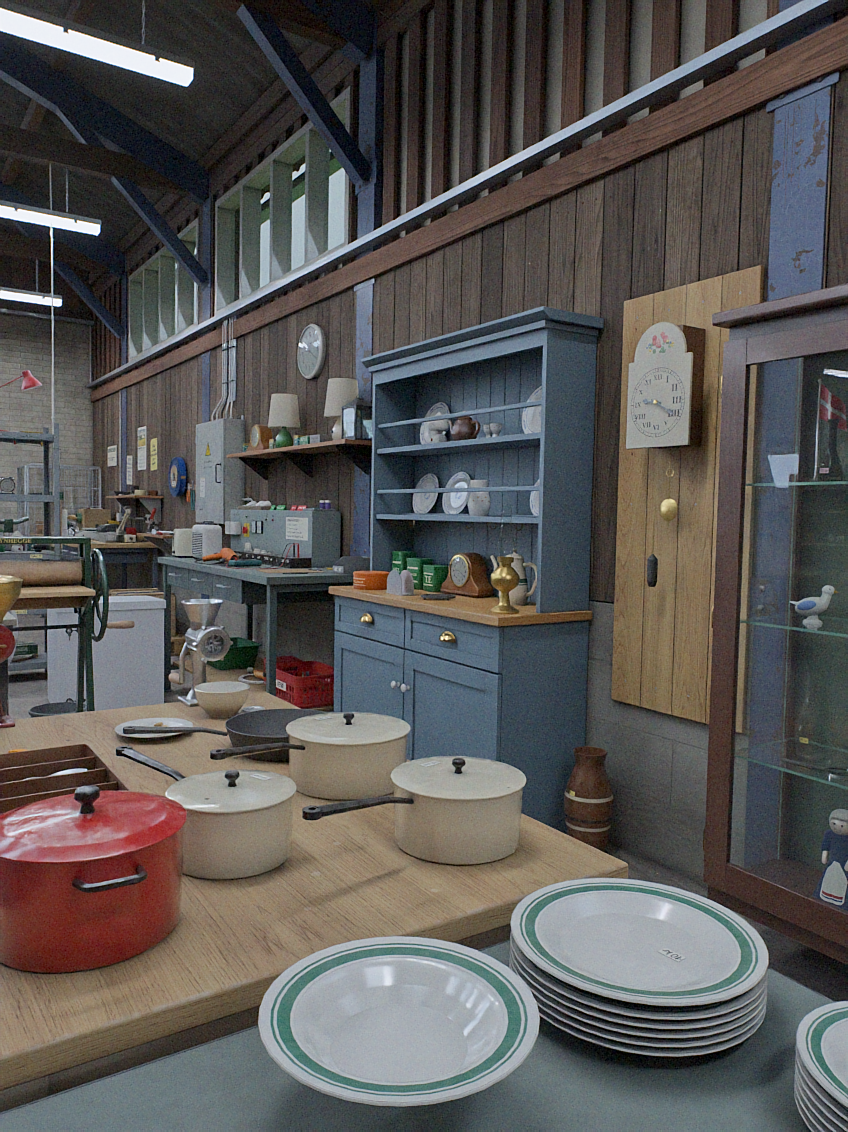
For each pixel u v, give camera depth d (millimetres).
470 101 3809
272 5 4191
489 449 3673
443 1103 688
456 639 3208
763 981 779
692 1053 724
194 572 5072
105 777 1327
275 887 1010
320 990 714
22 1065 700
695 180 2784
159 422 7904
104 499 9779
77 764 1374
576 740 3217
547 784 3147
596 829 2955
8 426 9703
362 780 1317
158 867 861
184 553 5501
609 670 3141
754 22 2647
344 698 3974
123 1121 661
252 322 5907
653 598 2931
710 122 2701
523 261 3516
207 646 1899
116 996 778
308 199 5189
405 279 4283
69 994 780
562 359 3072
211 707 1802
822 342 2018
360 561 4411
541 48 3410
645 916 909
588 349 3140
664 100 2891
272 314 5616
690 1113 682
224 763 1499
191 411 7124
